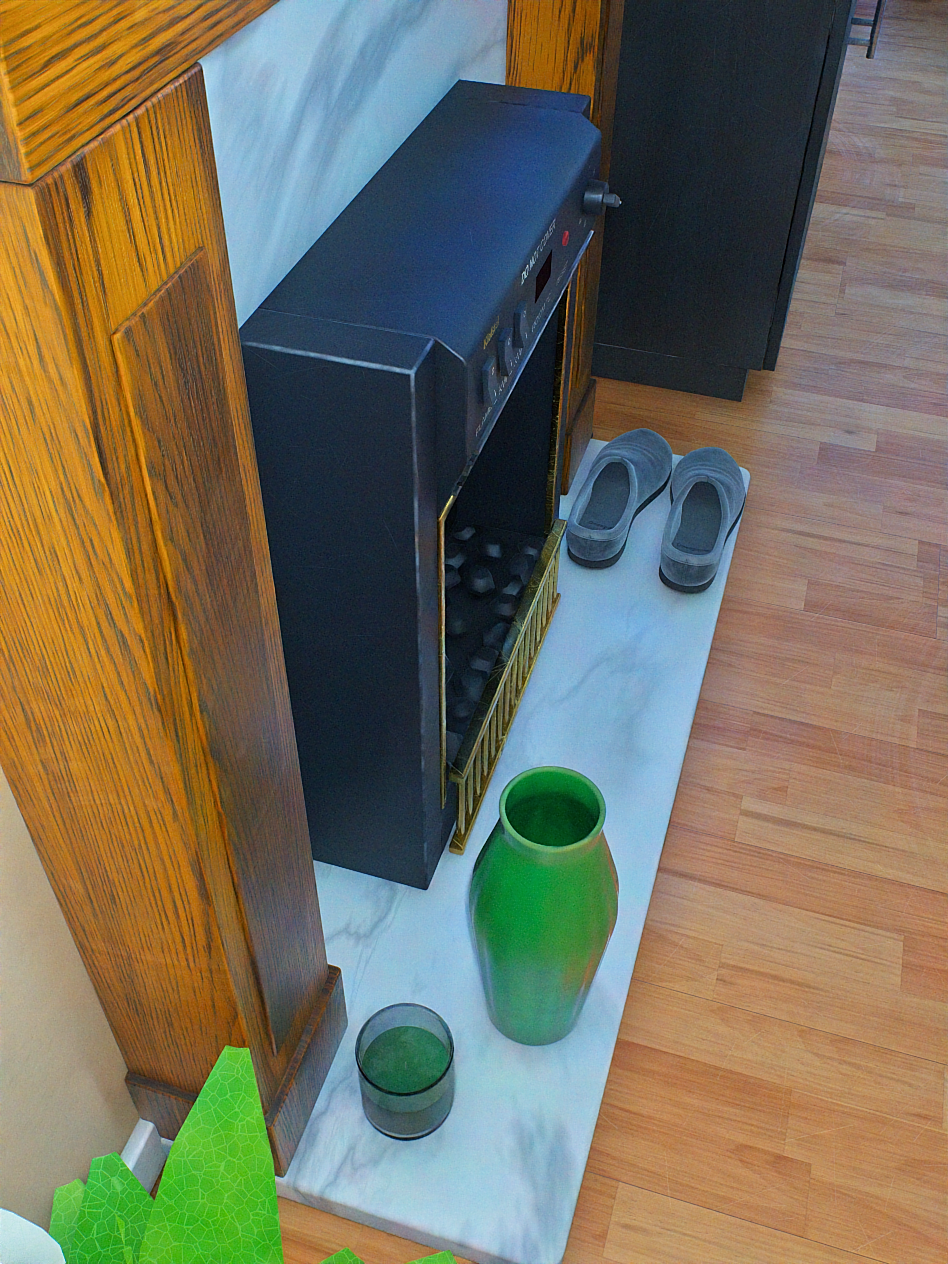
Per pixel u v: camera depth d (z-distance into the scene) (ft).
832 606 5.038
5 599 1.860
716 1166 3.370
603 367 6.236
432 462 2.802
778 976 3.800
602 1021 3.545
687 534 5.093
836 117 8.867
